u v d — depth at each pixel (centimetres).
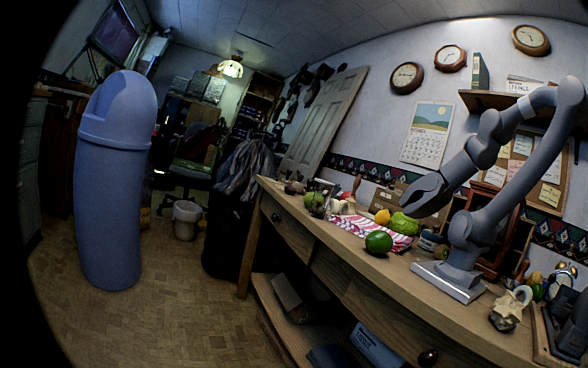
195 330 63.4
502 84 66.4
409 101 115.5
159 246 107.0
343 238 46.5
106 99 40.8
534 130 52.6
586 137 28.5
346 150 154.4
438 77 99.6
